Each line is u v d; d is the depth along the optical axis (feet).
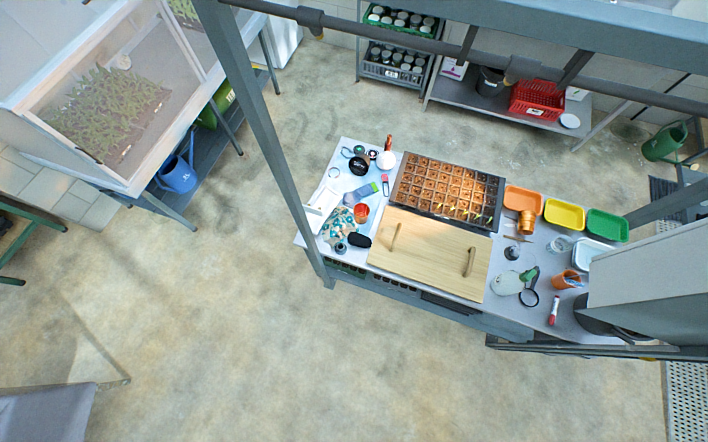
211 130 7.913
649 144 8.360
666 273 2.132
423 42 0.961
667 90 7.988
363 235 4.442
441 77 8.882
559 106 8.118
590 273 2.878
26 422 4.135
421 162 4.895
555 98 8.506
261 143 1.857
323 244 4.504
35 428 4.241
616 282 2.540
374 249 4.343
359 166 4.819
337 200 4.557
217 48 1.254
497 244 4.507
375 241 4.393
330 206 4.526
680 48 0.724
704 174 5.976
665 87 8.020
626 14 0.735
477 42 6.730
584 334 3.989
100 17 3.980
